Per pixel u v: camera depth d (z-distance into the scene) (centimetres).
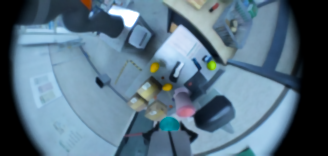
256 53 12.7
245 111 9.0
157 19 108.0
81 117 55.1
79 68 116.4
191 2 26.4
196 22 31.2
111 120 96.6
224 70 33.2
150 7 102.8
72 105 54.6
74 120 40.9
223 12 22.4
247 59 18.4
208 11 27.2
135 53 131.4
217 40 31.1
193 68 43.4
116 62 144.9
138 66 137.5
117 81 159.5
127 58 137.2
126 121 117.7
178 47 41.2
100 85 138.2
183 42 39.9
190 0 25.4
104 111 101.6
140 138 55.3
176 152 5.4
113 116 107.4
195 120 9.4
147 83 41.8
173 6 30.9
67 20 10.1
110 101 132.3
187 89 48.1
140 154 30.8
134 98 45.0
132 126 100.4
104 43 138.3
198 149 12.8
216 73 39.3
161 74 48.4
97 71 165.2
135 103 46.5
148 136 12.6
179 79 47.1
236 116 11.5
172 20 61.6
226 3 20.8
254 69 11.2
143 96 45.5
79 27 17.4
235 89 19.7
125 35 48.8
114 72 153.6
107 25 33.8
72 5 7.6
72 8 8.5
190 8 29.3
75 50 130.4
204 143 13.7
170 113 52.4
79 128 38.6
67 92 59.1
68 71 82.7
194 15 30.2
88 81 120.1
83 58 145.9
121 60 141.1
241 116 9.4
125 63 141.0
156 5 100.1
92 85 123.0
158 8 101.5
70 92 65.1
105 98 128.0
